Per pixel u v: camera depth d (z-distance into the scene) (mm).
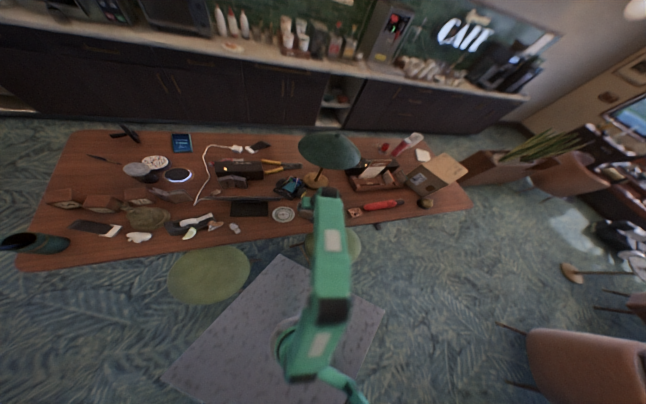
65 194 605
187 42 1366
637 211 2812
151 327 1154
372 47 1825
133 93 1611
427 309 1621
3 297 1075
